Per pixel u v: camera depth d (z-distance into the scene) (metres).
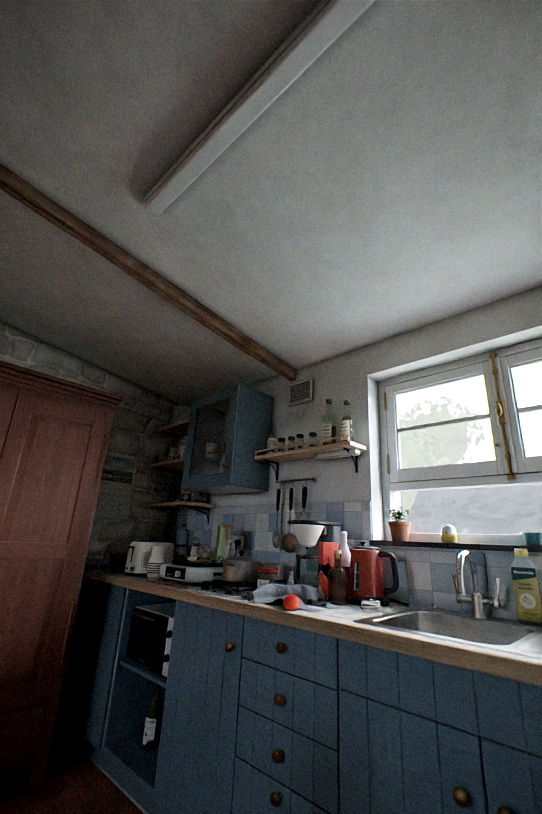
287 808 1.174
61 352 2.693
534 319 1.608
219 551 2.139
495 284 1.650
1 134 1.336
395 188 1.325
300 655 1.283
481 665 0.903
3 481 1.907
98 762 1.995
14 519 1.911
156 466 2.960
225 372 2.679
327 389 2.289
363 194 1.360
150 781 1.659
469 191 1.300
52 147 1.355
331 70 1.049
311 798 1.132
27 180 1.490
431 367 1.988
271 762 1.254
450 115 1.107
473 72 1.012
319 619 1.224
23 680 1.819
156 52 1.064
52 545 2.007
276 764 1.237
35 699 1.833
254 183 1.377
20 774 1.897
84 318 2.303
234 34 1.007
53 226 1.683
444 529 1.622
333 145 1.224
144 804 1.686
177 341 2.397
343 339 2.150
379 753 1.040
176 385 2.972
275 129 1.204
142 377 2.924
